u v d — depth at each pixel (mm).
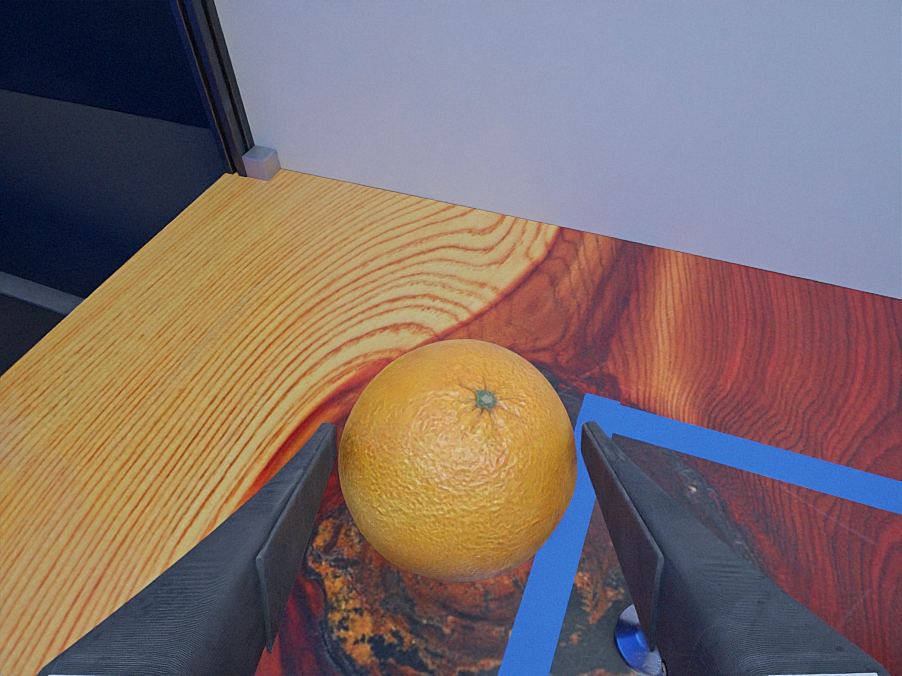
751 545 550
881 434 621
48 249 1992
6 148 1688
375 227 877
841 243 728
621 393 668
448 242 849
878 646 489
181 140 1392
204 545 123
